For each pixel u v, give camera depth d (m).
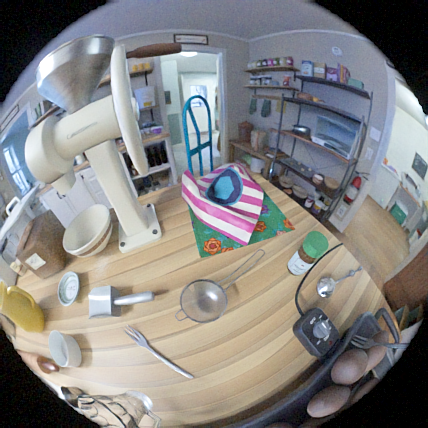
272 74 1.233
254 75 1.486
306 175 1.293
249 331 0.186
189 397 0.095
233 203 0.414
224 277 0.265
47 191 0.879
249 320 0.200
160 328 0.193
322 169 1.364
